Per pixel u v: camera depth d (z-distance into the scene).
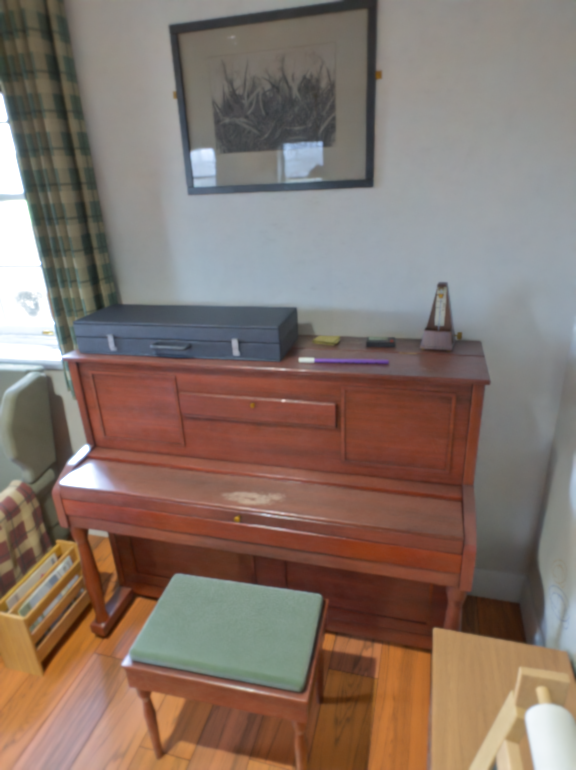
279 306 2.020
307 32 1.620
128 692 1.940
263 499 1.693
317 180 1.788
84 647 2.138
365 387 1.635
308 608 1.626
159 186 1.958
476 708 1.370
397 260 1.830
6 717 1.871
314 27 1.610
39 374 2.265
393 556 1.571
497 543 2.180
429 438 1.647
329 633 2.145
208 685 1.461
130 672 1.523
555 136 1.562
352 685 1.924
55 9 1.727
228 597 1.684
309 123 1.723
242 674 1.428
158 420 1.915
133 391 1.892
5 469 2.461
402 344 1.834
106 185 2.014
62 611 2.116
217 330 1.730
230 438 1.859
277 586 2.082
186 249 2.030
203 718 1.833
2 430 2.076
